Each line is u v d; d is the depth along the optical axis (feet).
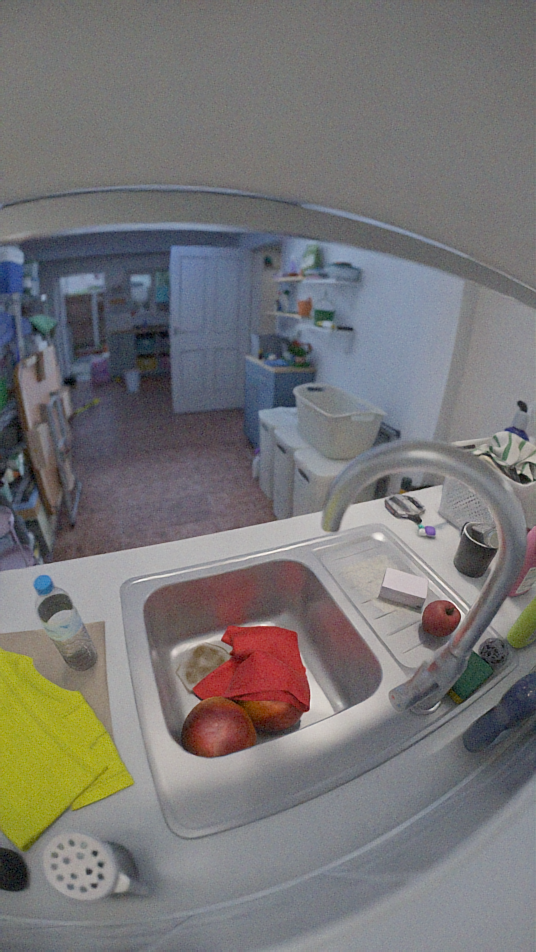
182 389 13.315
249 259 11.546
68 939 0.221
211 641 2.310
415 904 0.220
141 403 14.867
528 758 0.596
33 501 5.245
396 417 6.498
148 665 1.530
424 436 5.102
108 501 7.967
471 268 1.093
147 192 0.618
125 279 17.315
